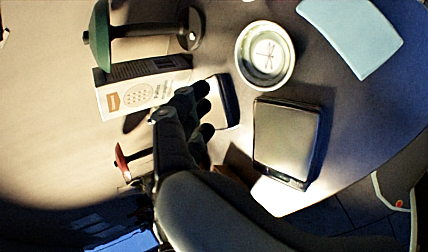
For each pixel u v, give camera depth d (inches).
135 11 11.36
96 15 6.49
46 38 7.69
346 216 34.17
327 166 7.30
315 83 6.71
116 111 13.11
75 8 7.72
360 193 30.02
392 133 4.03
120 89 11.44
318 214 42.85
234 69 10.63
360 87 4.92
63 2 6.57
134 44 14.15
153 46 15.67
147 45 15.15
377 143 4.77
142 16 12.17
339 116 6.18
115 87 10.97
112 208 47.61
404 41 2.33
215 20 10.25
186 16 11.61
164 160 2.13
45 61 9.02
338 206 36.40
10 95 7.75
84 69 12.62
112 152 25.69
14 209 15.67
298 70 7.21
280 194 10.61
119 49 13.56
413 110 2.89
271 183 11.06
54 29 7.71
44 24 6.69
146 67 12.52
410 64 2.48
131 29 9.40
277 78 7.86
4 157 10.13
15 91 8.05
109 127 21.00
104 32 6.88
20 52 6.43
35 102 10.67
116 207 49.03
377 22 2.56
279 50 7.29
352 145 5.91
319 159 7.64
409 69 2.60
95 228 55.60
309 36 6.02
